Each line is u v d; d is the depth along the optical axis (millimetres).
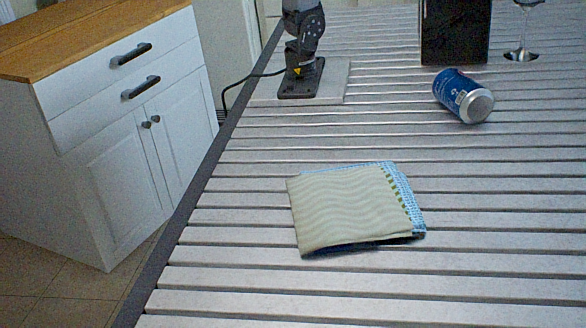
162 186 2167
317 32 1051
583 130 871
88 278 1988
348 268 673
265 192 836
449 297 617
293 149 930
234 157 923
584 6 1341
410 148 892
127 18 1985
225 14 2472
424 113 987
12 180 1984
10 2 2473
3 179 2017
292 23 1042
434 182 799
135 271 1991
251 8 2551
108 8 2135
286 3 1036
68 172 1760
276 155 913
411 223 698
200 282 678
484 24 1078
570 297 594
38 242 2160
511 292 609
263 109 1064
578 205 720
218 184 859
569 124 891
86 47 1756
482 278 631
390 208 730
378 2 2489
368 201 749
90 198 1858
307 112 1032
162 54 2038
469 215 728
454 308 599
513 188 766
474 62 1123
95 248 1936
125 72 1896
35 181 1900
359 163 864
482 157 839
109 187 1924
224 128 1022
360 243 698
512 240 678
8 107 1726
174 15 2057
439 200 762
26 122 1719
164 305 652
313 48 1062
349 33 1368
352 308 615
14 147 1845
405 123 959
